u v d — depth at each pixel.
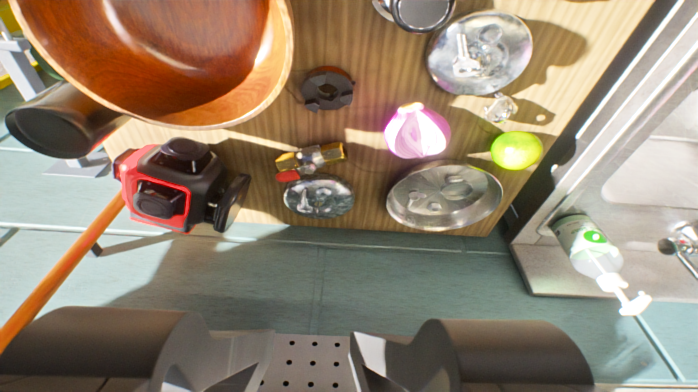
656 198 0.536
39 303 0.406
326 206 0.521
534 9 0.333
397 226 0.595
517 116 0.426
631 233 0.573
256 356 0.096
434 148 0.407
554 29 0.347
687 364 0.465
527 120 0.430
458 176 0.480
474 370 0.050
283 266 0.531
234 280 0.503
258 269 0.522
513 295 0.529
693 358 0.473
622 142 0.427
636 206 0.521
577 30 0.348
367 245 0.583
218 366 0.069
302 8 0.334
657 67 0.357
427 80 0.391
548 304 0.522
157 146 0.429
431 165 0.451
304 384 0.379
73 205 0.588
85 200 0.600
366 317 0.477
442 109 0.419
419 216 0.546
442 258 0.576
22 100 0.854
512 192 0.529
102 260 0.506
